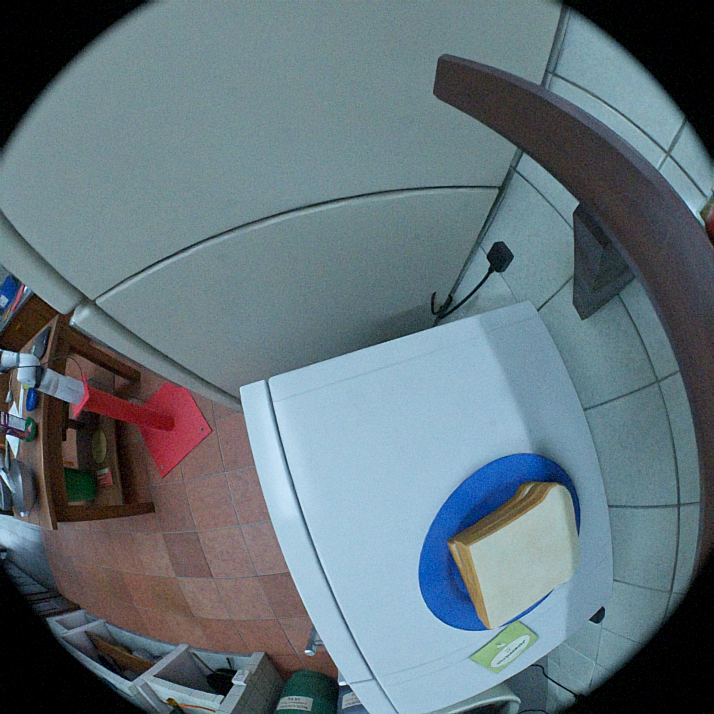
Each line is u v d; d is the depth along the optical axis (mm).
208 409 1340
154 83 64
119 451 1206
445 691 98
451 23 67
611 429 200
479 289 425
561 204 197
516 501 166
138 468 1179
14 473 310
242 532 1095
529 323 258
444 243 337
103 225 135
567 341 259
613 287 133
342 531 186
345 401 228
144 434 1252
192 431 1277
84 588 666
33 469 408
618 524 168
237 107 113
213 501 1147
